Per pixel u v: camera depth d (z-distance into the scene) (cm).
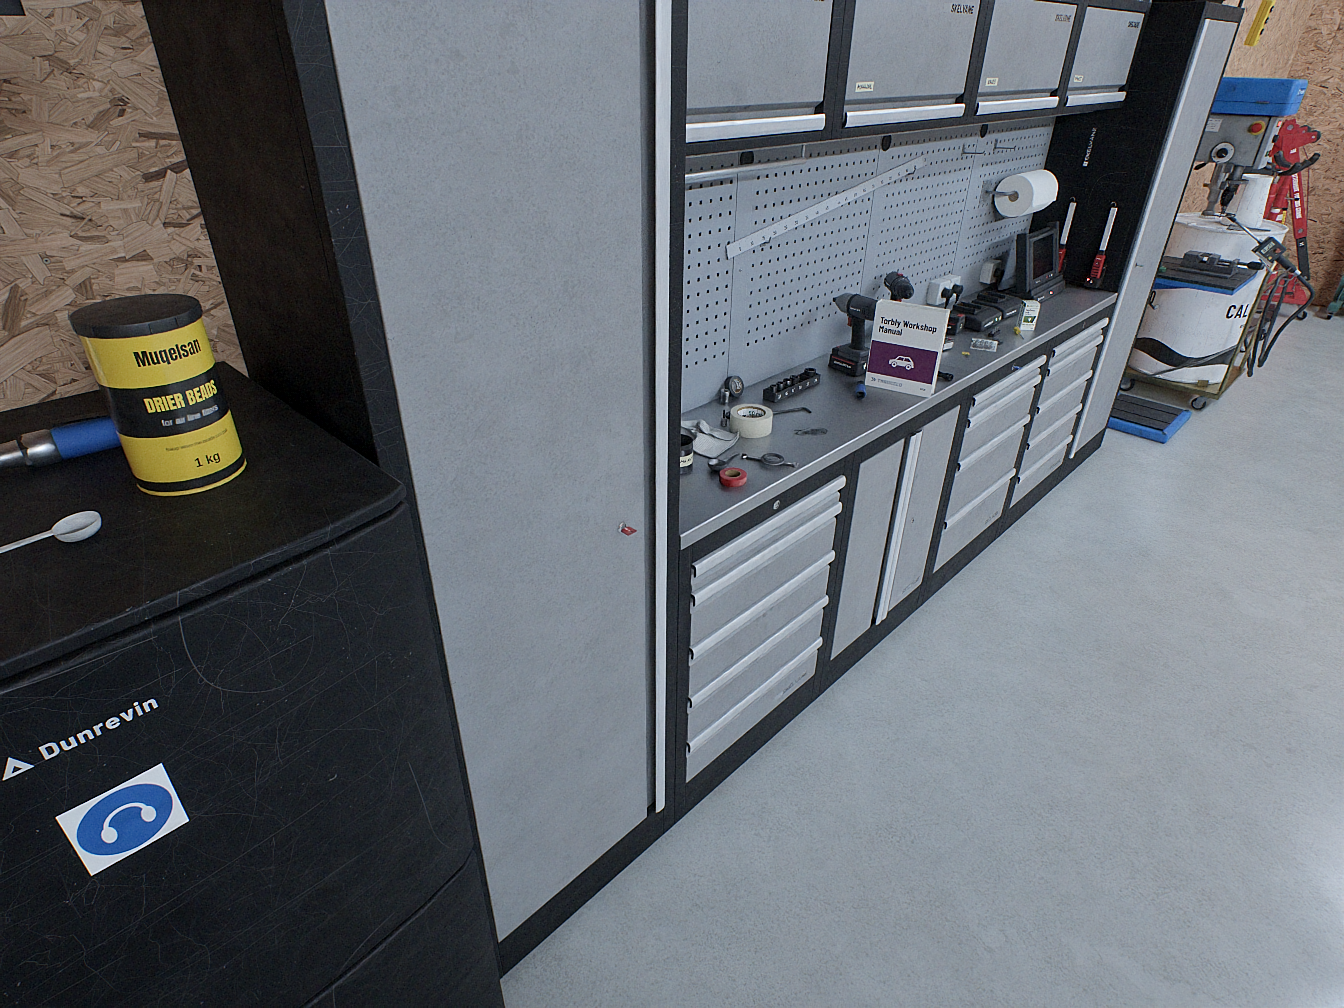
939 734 238.9
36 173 103.3
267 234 102.4
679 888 194.0
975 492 291.0
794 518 196.5
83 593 73.0
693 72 141.9
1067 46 250.0
